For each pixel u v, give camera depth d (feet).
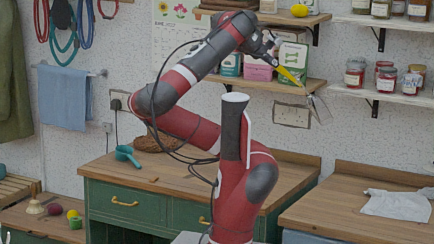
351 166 11.129
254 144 9.018
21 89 13.083
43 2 12.509
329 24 10.764
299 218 9.782
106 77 12.681
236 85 11.677
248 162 8.134
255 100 11.610
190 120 8.917
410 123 10.669
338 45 10.796
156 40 12.007
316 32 10.858
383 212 9.992
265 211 10.049
